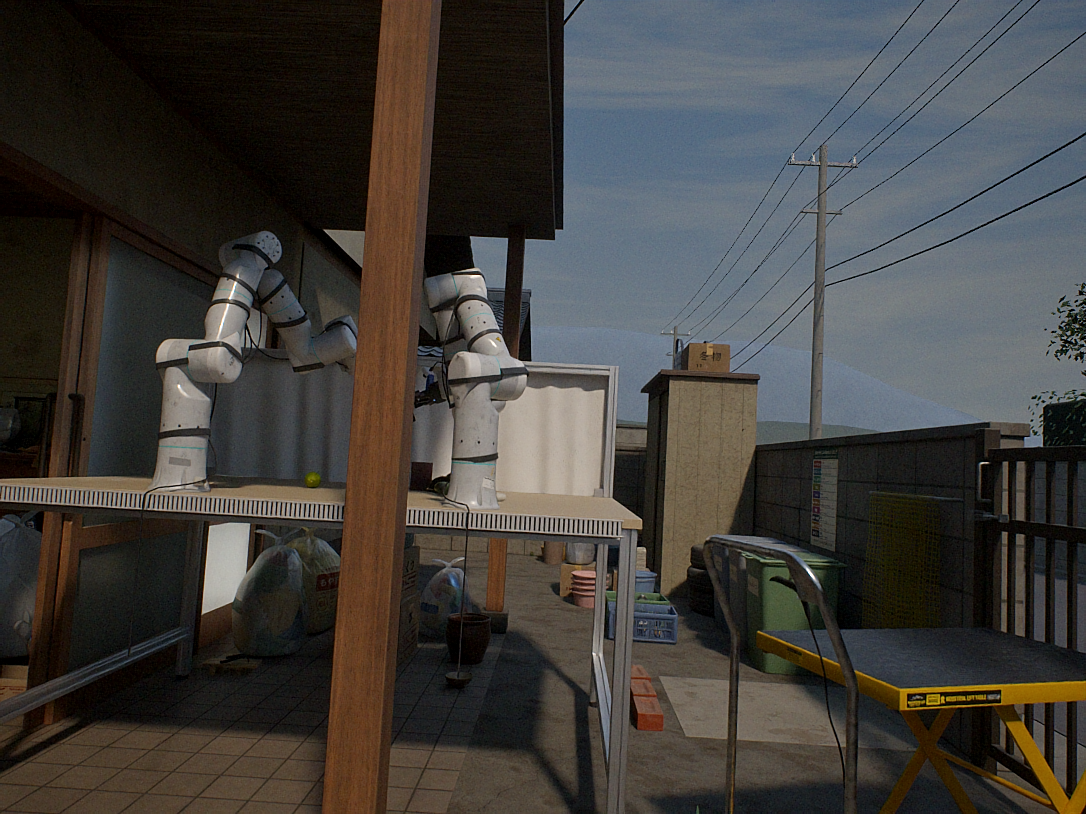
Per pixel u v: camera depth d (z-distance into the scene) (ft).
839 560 13.605
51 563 8.503
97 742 8.088
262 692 10.045
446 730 9.021
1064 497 30.400
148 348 10.086
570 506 7.745
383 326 4.688
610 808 6.206
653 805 7.316
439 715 9.532
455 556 25.099
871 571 11.472
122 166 9.140
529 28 8.143
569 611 16.767
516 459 10.666
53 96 7.884
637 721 9.415
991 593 8.460
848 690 4.398
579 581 17.325
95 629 9.251
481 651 12.023
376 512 4.601
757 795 7.677
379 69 4.815
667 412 20.939
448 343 7.597
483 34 8.307
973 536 9.248
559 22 8.500
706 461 19.783
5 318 15.032
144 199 9.643
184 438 6.637
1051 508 7.558
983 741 8.526
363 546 4.587
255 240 7.202
